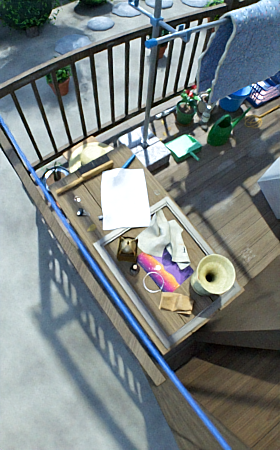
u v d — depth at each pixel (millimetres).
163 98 2183
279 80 2400
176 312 1081
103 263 1151
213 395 900
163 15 3681
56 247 2369
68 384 1986
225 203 2027
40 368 2024
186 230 1200
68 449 1802
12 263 2315
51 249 2363
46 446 1804
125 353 2078
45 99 2974
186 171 2117
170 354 1666
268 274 1505
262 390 695
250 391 740
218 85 1448
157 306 1093
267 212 2007
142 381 2003
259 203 2032
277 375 711
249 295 1376
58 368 2028
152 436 1848
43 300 2213
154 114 2317
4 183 2586
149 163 1998
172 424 469
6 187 2571
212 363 1260
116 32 3474
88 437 1841
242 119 2326
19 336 2107
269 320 783
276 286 1106
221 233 1945
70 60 1364
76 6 3788
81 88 3032
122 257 1089
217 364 1196
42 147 2730
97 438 1840
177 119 2274
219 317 1425
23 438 1819
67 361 2049
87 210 1233
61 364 2040
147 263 1151
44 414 1895
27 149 2724
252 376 827
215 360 1272
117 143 2203
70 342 2102
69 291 2242
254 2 1696
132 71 3144
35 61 3244
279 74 2360
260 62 1401
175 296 1098
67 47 3258
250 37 1162
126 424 1883
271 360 833
